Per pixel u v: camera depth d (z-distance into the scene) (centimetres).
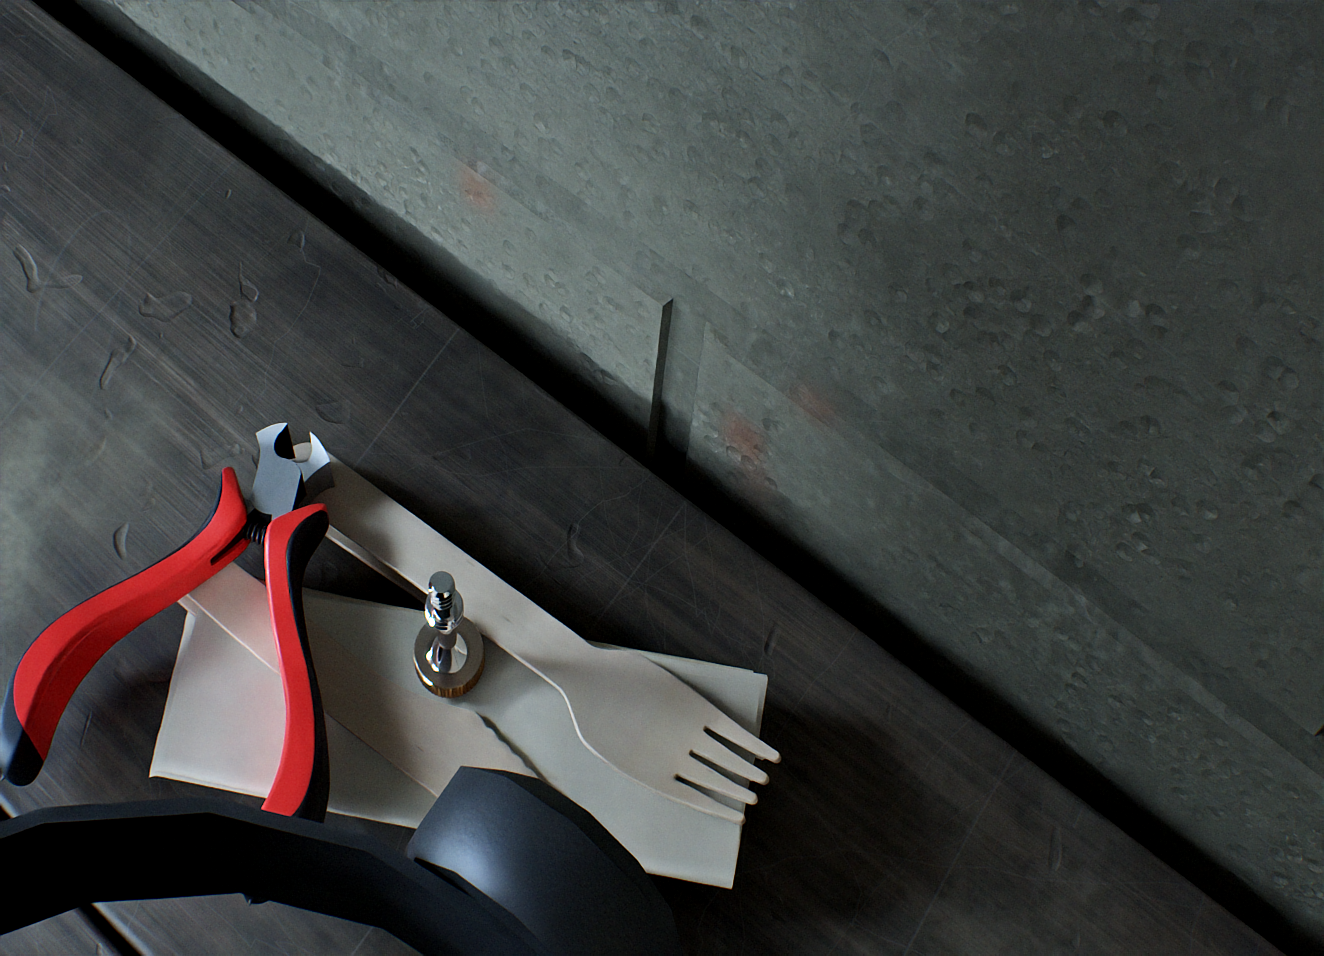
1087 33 28.0
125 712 38.8
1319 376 29.0
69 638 37.4
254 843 19.9
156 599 38.7
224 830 19.8
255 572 41.0
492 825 19.0
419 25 41.1
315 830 19.4
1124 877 38.5
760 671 40.7
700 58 35.1
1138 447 33.6
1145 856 38.8
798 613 41.6
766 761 39.5
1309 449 30.3
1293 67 25.4
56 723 37.6
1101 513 35.7
